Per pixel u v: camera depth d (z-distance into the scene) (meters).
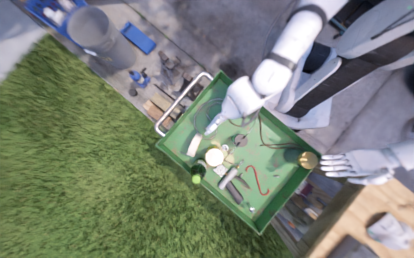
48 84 1.225
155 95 1.155
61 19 1.018
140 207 1.184
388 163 0.362
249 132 0.644
